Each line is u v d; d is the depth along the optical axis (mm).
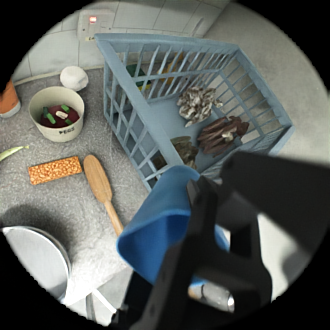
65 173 362
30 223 307
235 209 53
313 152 519
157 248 125
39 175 334
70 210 354
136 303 83
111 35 264
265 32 467
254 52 534
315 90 434
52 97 369
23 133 355
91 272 329
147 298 90
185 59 438
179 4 427
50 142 380
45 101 362
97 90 488
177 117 596
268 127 620
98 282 327
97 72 510
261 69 544
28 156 346
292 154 585
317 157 513
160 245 129
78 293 300
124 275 1101
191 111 575
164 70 637
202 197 59
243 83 621
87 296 695
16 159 331
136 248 108
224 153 647
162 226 146
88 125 439
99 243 358
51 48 356
